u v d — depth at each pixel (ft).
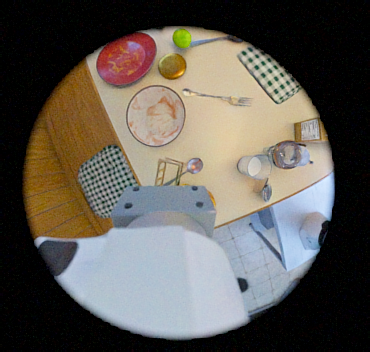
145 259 0.170
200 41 1.097
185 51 1.145
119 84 1.186
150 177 1.396
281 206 1.922
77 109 2.263
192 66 1.170
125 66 1.184
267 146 1.251
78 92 2.203
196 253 0.192
